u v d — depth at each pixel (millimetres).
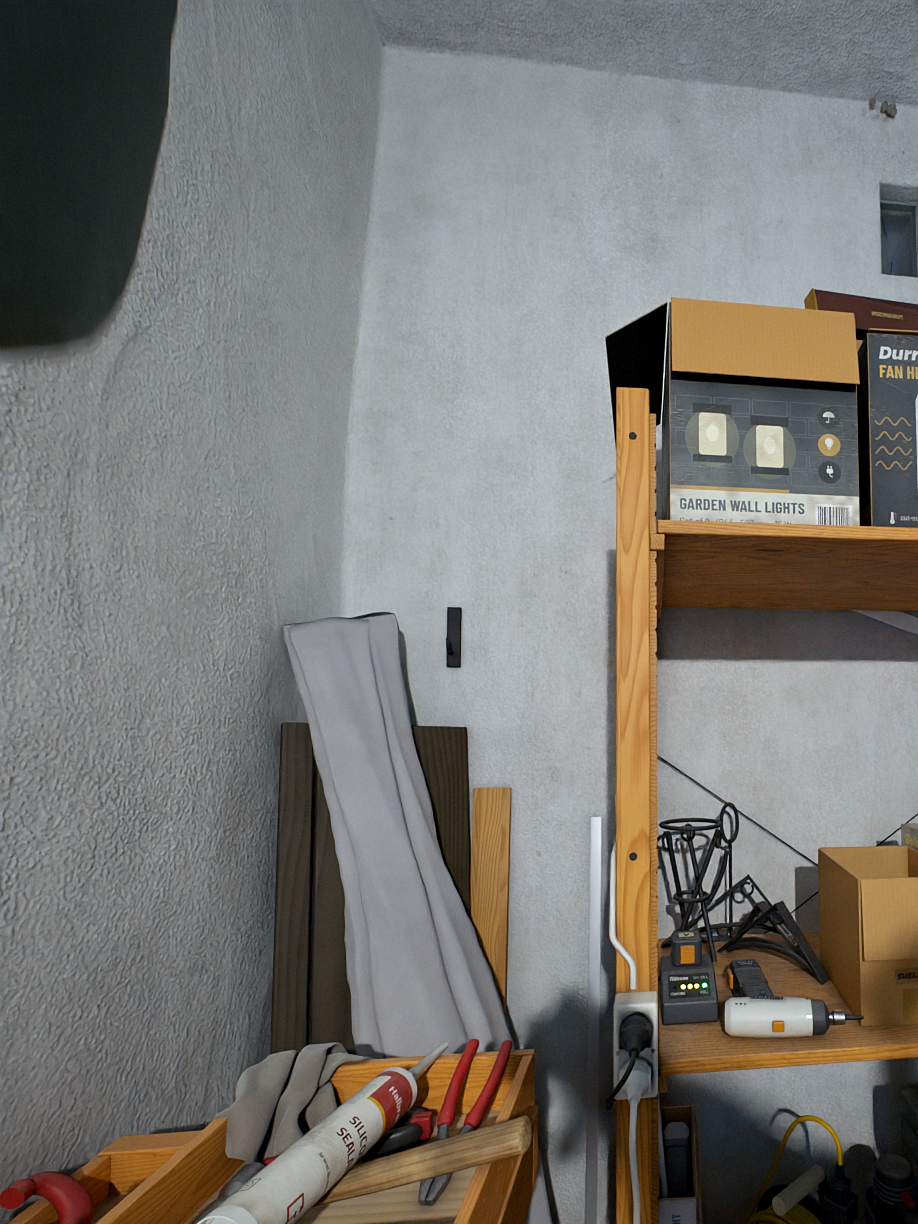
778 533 807
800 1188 1010
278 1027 935
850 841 1323
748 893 1171
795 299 1379
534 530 1284
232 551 906
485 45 1298
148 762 755
